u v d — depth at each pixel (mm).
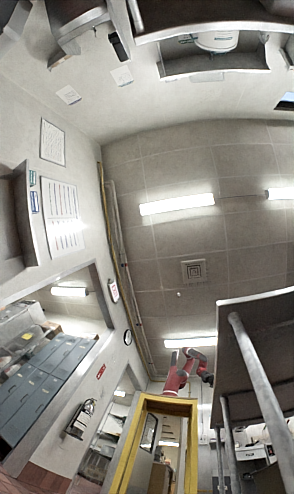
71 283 3055
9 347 1525
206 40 446
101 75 913
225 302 541
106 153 2381
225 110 1688
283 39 442
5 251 796
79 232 1764
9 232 840
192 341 2690
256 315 513
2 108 590
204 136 2050
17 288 858
